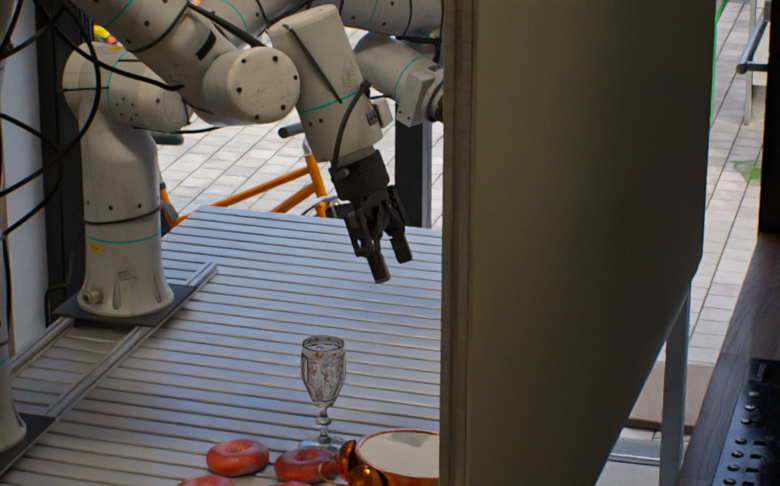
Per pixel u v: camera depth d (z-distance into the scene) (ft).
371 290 12.204
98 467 10.077
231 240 12.997
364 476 9.394
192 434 10.401
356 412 10.650
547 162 8.270
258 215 13.397
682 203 11.724
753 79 25.225
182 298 11.837
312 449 10.081
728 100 26.442
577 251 9.019
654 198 10.798
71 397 10.644
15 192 16.964
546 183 8.291
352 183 9.457
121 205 11.435
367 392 10.878
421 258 12.692
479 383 7.560
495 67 7.314
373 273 9.485
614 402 10.278
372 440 9.741
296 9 11.881
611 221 9.709
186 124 11.310
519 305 8.051
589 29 8.793
